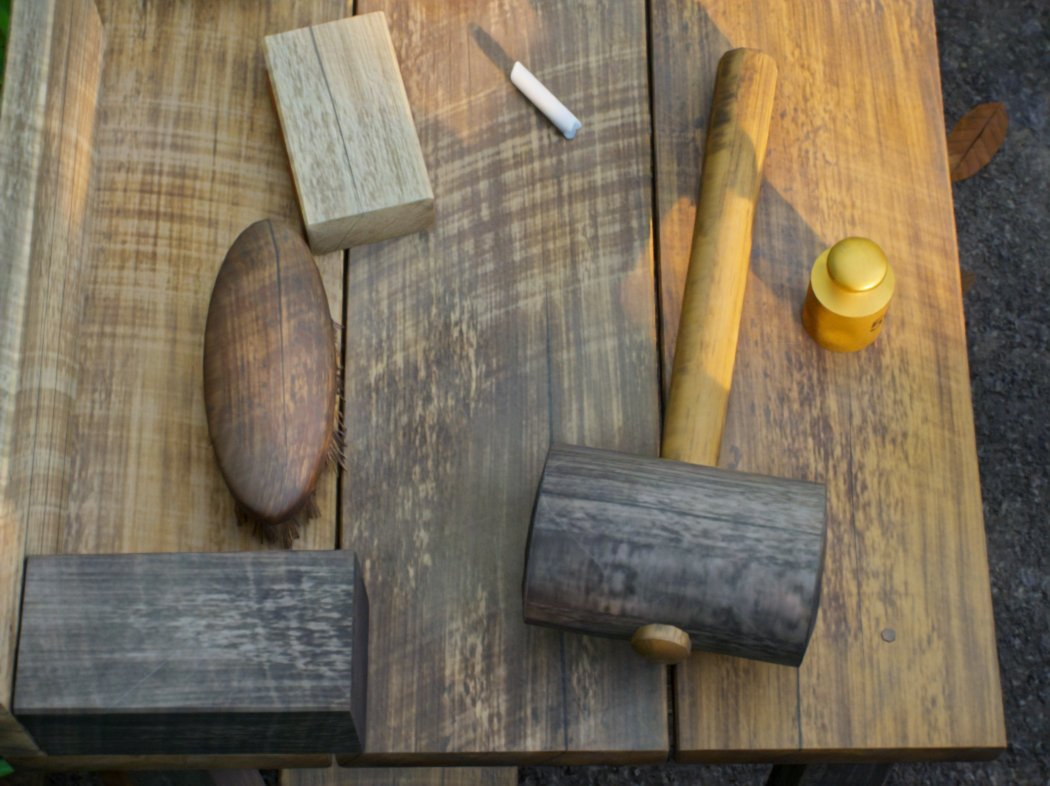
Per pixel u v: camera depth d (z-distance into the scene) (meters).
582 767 1.560
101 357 1.012
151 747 0.919
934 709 0.939
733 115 1.027
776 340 1.013
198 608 0.887
